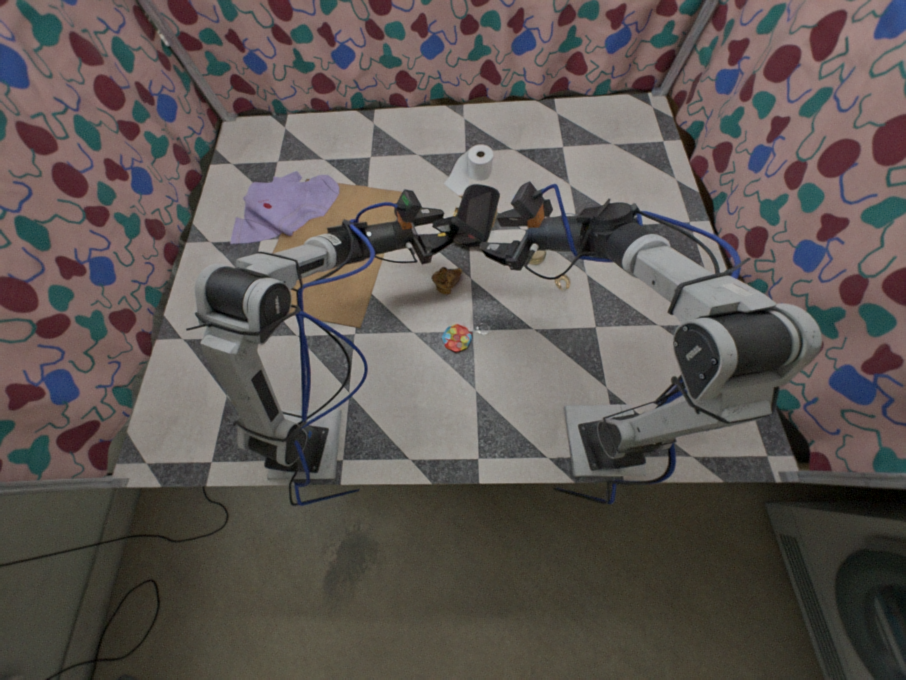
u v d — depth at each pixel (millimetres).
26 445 604
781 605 1215
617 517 1336
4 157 581
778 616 1205
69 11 699
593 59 973
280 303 439
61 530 1186
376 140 1036
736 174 817
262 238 923
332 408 590
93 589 1267
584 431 687
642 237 436
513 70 1004
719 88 867
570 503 1361
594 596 1250
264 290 407
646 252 428
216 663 1239
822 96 624
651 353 756
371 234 640
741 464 668
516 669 1188
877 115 540
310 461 682
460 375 761
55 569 1165
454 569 1302
